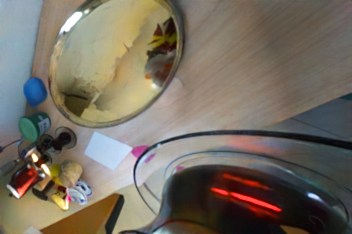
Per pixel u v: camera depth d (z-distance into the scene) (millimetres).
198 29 191
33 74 456
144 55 241
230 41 178
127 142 342
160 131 282
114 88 302
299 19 145
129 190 1132
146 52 238
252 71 178
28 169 748
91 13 265
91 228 53
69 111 423
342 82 145
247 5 160
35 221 790
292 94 167
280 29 154
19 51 371
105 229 55
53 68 388
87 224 55
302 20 144
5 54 343
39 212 831
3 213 779
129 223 923
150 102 259
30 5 310
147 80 255
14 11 291
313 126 561
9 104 492
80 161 503
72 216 63
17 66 401
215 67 196
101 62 294
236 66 184
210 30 185
